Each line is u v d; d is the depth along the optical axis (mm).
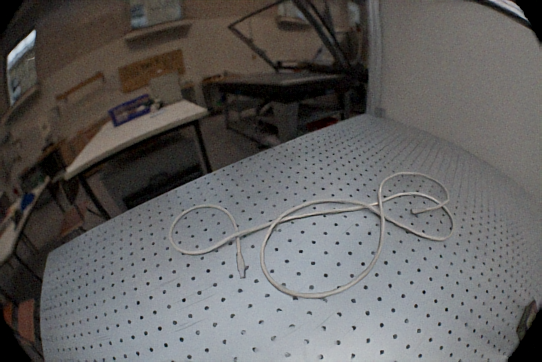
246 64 4240
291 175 398
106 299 169
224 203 345
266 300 192
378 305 160
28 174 1369
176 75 1233
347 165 409
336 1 4567
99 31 1822
